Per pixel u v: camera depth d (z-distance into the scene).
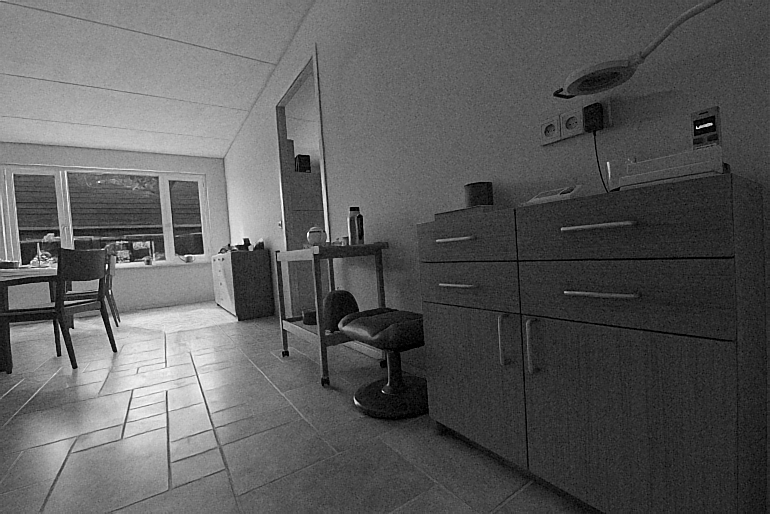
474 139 1.357
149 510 0.919
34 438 1.360
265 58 3.176
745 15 0.705
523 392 0.872
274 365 2.133
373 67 1.912
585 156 1.011
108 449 1.249
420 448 1.135
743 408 0.569
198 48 2.939
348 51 2.130
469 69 1.348
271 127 3.599
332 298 1.920
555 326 0.785
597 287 0.701
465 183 1.415
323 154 2.544
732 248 0.529
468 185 1.249
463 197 1.431
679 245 0.582
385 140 1.871
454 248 1.038
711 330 0.554
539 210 0.796
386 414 1.340
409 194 1.733
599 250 0.693
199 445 1.244
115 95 3.611
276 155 3.526
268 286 3.994
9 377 2.217
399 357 1.508
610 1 0.918
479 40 1.295
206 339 2.990
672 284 0.594
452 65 1.421
